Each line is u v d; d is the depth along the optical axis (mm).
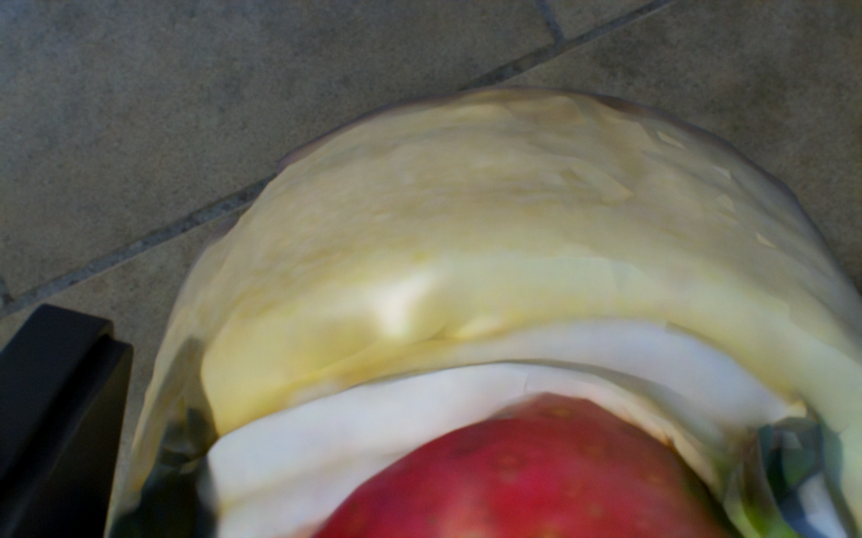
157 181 1124
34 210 1129
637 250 90
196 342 103
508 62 1114
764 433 75
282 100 1125
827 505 86
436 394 83
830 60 1091
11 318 1116
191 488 90
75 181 1130
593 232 90
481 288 89
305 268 94
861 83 1086
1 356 80
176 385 104
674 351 86
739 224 98
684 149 108
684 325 88
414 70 1119
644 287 88
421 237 92
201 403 94
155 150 1128
